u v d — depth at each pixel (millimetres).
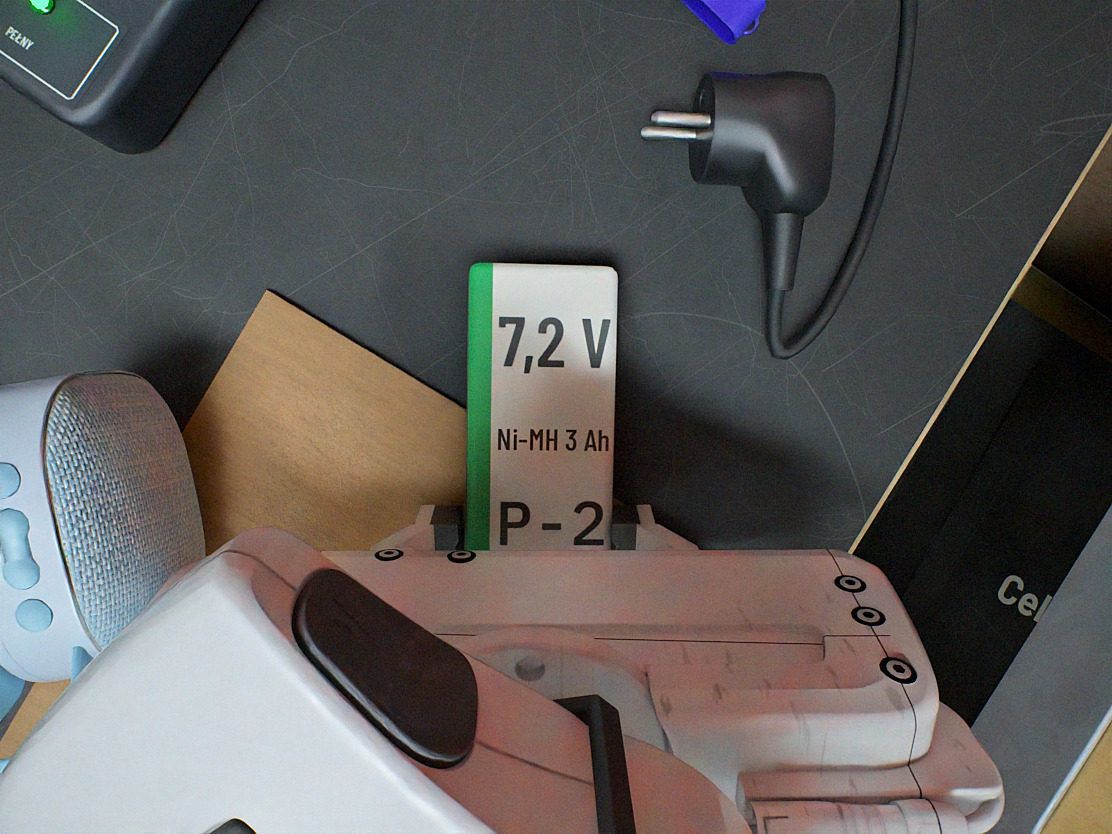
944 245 298
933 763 172
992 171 298
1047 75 296
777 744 167
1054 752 242
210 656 98
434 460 285
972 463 549
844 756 168
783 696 171
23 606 193
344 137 277
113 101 235
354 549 285
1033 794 240
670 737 166
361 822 97
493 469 261
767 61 287
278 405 279
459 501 287
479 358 257
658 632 197
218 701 99
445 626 195
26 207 271
